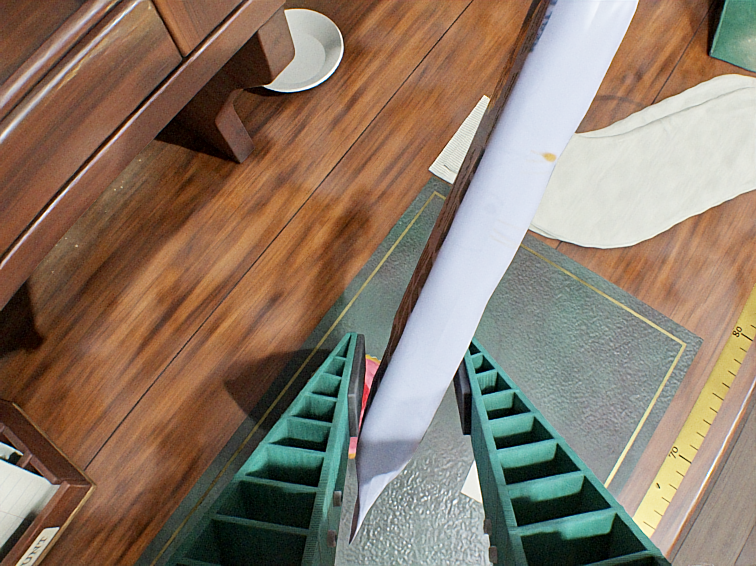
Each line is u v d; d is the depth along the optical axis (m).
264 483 0.095
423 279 0.127
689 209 0.417
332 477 0.100
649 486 0.357
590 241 0.411
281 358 0.395
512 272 0.409
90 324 0.409
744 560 1.120
